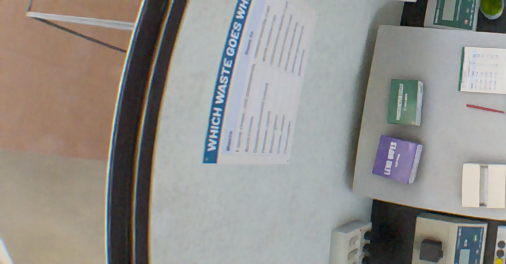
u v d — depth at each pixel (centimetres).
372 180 107.2
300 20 81.9
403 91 107.0
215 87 55.0
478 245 120.6
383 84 115.5
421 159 107.8
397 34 119.9
